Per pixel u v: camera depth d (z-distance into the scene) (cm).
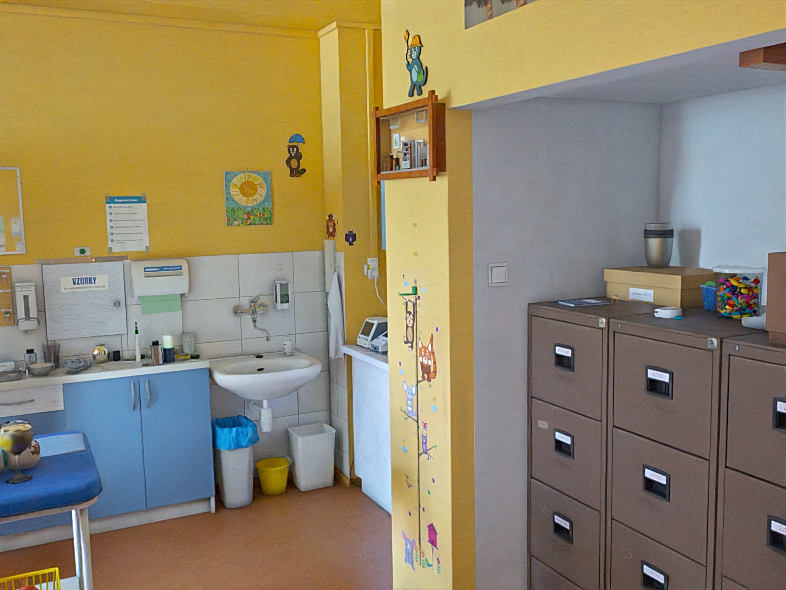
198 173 422.2
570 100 273.1
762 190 255.6
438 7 251.1
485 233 262.2
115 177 403.0
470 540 272.0
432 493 278.6
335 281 439.8
